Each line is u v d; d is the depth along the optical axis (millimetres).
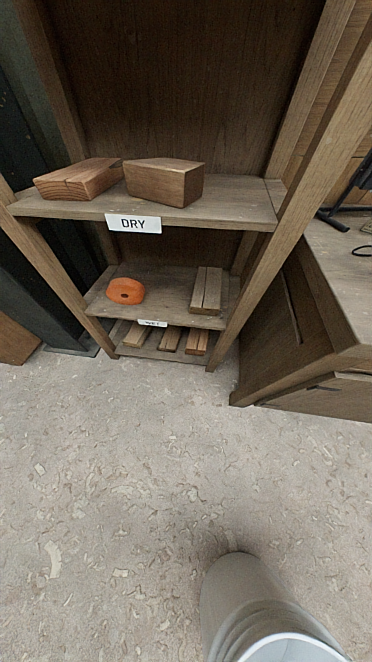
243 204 390
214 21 368
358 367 383
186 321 675
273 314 646
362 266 356
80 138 528
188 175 331
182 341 1109
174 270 889
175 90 449
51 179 369
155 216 350
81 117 513
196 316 691
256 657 524
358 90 199
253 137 498
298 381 497
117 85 456
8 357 968
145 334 1078
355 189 565
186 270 890
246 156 533
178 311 708
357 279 329
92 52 420
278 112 456
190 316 691
